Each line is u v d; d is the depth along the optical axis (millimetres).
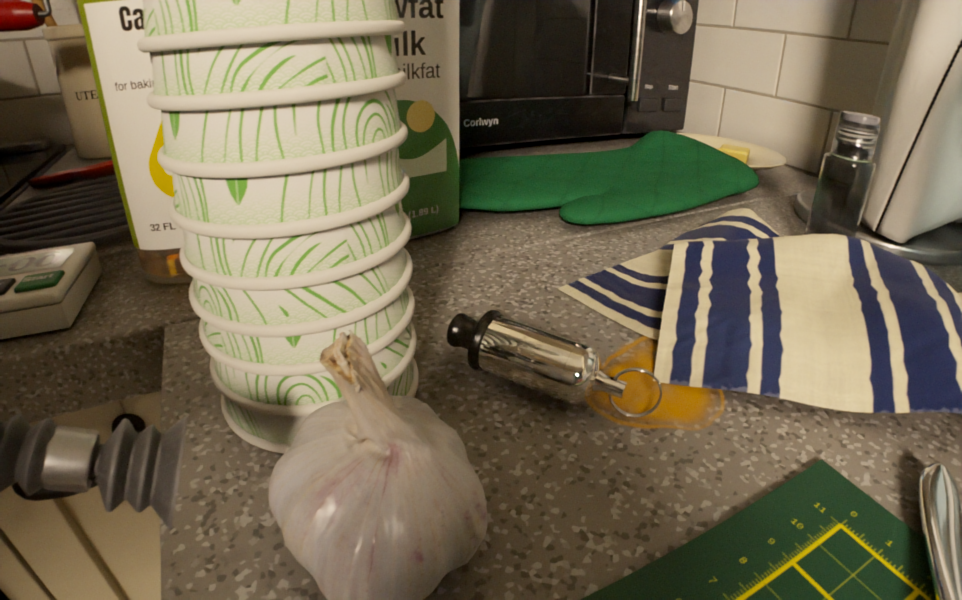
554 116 550
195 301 158
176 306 258
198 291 156
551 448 177
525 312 260
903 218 315
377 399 105
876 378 182
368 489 110
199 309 154
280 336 148
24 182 490
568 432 184
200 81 117
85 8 208
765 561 130
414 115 302
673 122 638
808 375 191
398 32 141
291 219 136
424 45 287
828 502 147
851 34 462
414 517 108
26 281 226
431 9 281
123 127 233
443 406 196
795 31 515
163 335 243
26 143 604
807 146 539
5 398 214
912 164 307
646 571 130
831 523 140
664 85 606
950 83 284
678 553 135
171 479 95
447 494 114
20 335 223
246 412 170
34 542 287
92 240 300
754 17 556
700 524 146
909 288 203
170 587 122
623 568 134
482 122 512
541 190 386
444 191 336
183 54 116
